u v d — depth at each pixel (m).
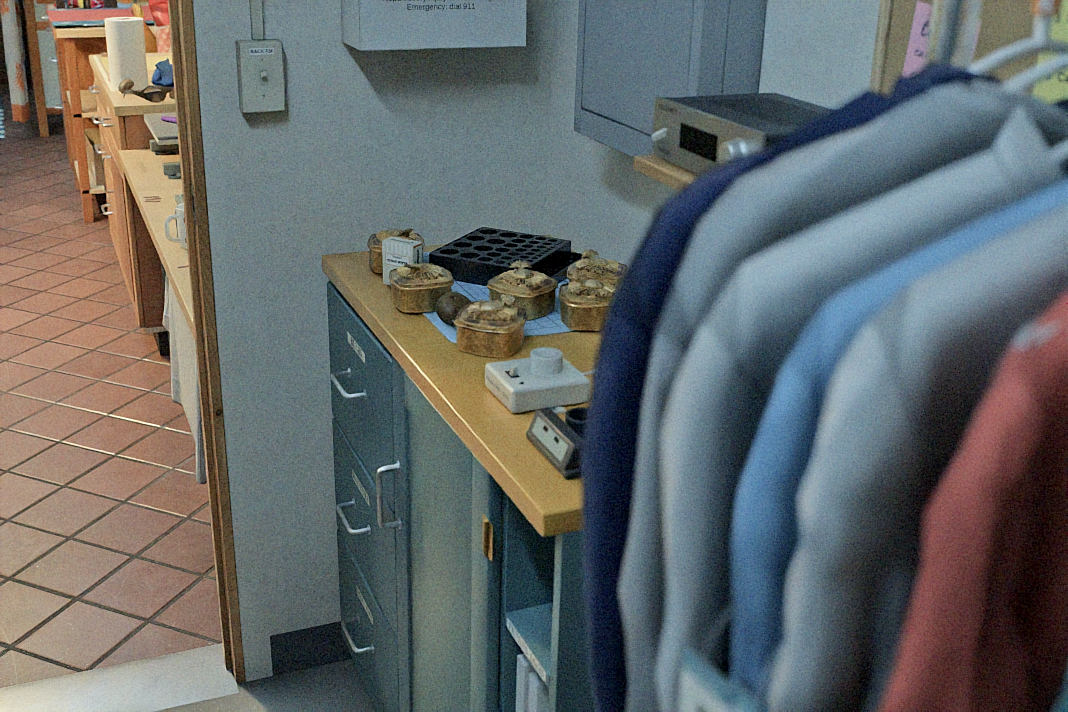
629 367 0.567
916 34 1.249
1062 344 0.394
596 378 0.577
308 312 2.142
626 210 1.952
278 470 2.232
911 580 0.459
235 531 2.241
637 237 1.928
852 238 0.500
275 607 2.337
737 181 0.525
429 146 2.120
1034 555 0.438
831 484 0.431
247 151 1.992
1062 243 0.431
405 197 2.137
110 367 3.879
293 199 2.055
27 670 2.379
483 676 1.525
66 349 4.015
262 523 2.258
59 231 5.354
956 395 0.435
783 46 1.493
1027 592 0.447
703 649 0.539
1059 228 0.432
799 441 0.465
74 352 3.992
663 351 0.526
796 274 0.491
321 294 2.139
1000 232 0.472
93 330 4.191
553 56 2.142
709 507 0.512
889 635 0.470
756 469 0.466
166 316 3.000
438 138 2.122
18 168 6.498
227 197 2.007
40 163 6.625
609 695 0.643
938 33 0.659
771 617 0.489
